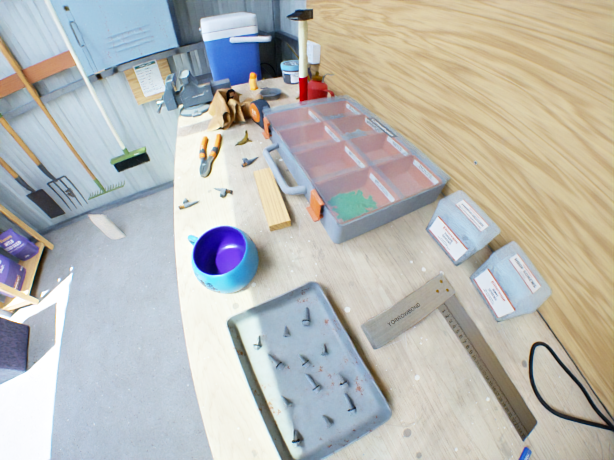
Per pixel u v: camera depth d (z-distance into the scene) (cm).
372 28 49.4
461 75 33.7
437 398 24.0
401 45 43.7
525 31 20.5
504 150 31.2
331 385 26.0
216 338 29.8
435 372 26.3
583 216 21.1
